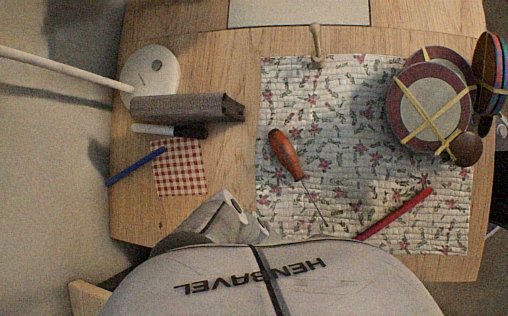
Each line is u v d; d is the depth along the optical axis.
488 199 0.302
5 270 0.255
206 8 0.407
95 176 0.430
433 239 0.325
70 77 0.360
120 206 0.453
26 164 0.298
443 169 0.321
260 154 0.387
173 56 0.409
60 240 0.355
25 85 0.285
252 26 0.388
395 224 0.339
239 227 0.085
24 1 0.253
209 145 0.407
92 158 0.422
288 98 0.375
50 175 0.339
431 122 0.267
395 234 0.339
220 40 0.401
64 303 0.349
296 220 0.375
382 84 0.342
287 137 0.362
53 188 0.344
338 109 0.358
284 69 0.376
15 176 0.281
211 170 0.407
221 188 0.403
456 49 0.311
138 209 0.443
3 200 0.262
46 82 0.318
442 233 0.321
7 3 0.229
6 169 0.267
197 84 0.411
